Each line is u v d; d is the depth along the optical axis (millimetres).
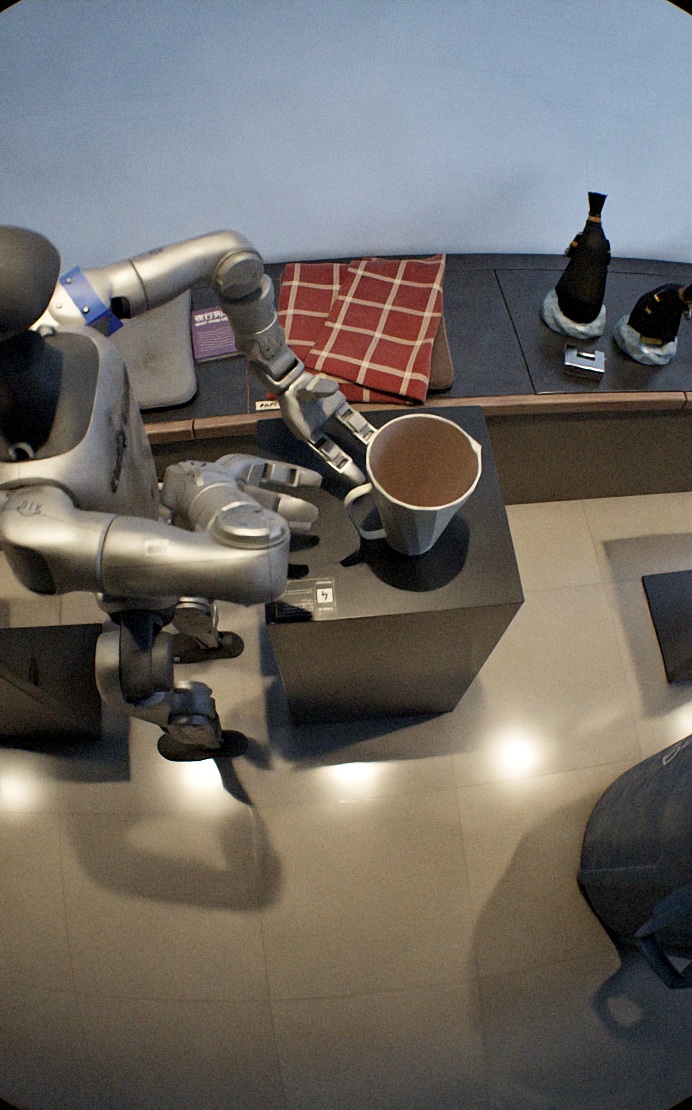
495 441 1569
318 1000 1330
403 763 1568
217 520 570
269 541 565
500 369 1472
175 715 1229
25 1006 1277
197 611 1340
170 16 957
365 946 1387
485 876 1453
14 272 453
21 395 574
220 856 1475
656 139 1285
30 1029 1247
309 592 994
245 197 1427
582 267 1386
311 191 1432
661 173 1383
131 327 1476
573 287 1419
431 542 978
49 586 587
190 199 1411
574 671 1657
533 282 1595
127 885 1438
